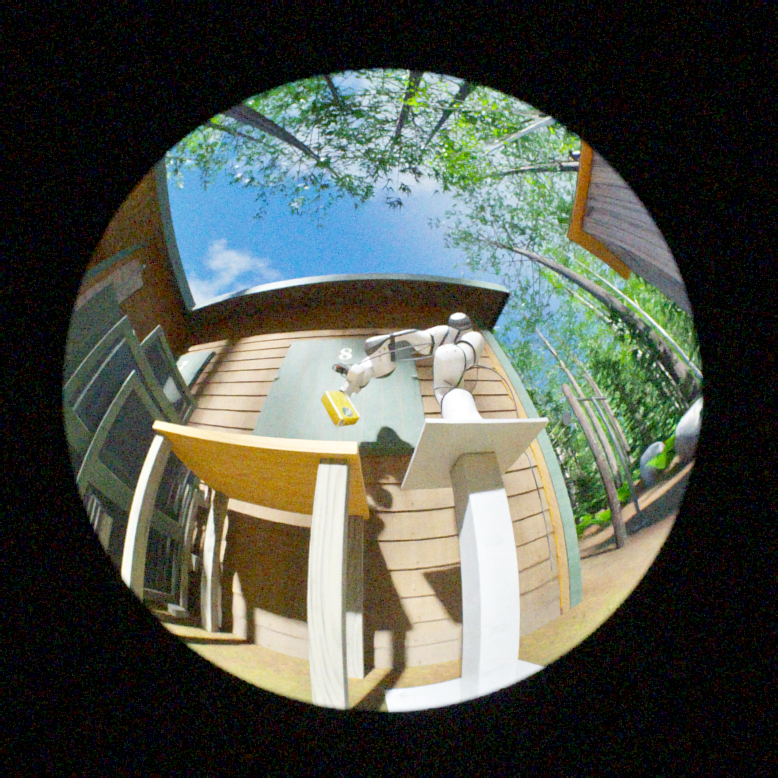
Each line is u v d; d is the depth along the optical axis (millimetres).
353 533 719
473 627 230
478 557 346
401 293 2271
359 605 498
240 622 375
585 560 968
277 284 2080
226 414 1282
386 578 680
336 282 2009
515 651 120
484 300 2275
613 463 5533
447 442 503
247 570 614
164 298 1583
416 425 1188
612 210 433
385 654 372
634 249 427
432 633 450
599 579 381
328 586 270
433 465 576
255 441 465
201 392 1421
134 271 861
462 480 515
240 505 862
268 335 1987
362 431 1161
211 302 2016
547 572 552
